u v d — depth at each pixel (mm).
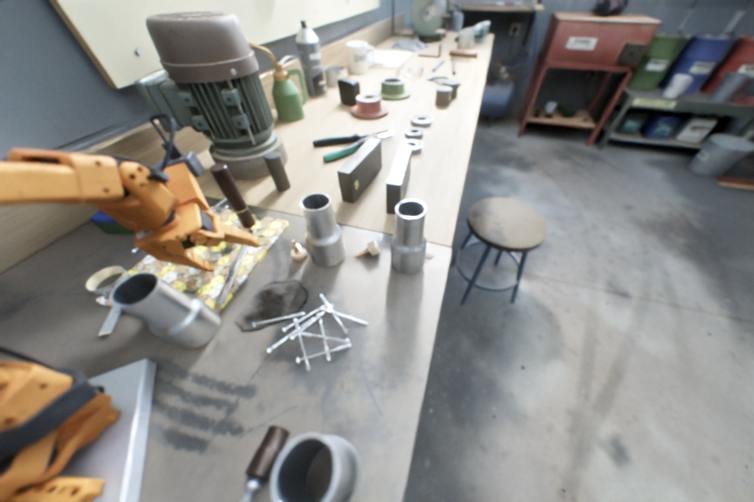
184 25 369
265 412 260
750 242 1686
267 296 351
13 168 157
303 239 425
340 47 1102
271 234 428
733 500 869
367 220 457
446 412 1039
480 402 1063
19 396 166
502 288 1217
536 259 1584
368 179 522
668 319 1316
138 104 503
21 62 366
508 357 1186
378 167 554
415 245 341
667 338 1248
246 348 304
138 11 443
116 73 433
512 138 2703
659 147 2575
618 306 1365
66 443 205
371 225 448
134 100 496
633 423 1015
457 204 489
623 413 1038
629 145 2603
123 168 217
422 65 1138
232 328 320
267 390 274
